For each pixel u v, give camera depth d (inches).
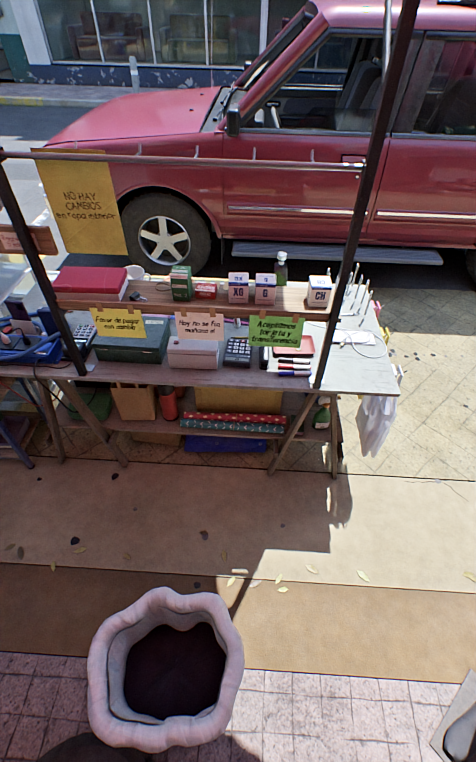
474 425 84.85
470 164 93.17
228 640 39.01
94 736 44.40
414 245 111.24
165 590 41.41
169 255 120.97
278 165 32.85
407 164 93.89
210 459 77.46
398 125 90.09
